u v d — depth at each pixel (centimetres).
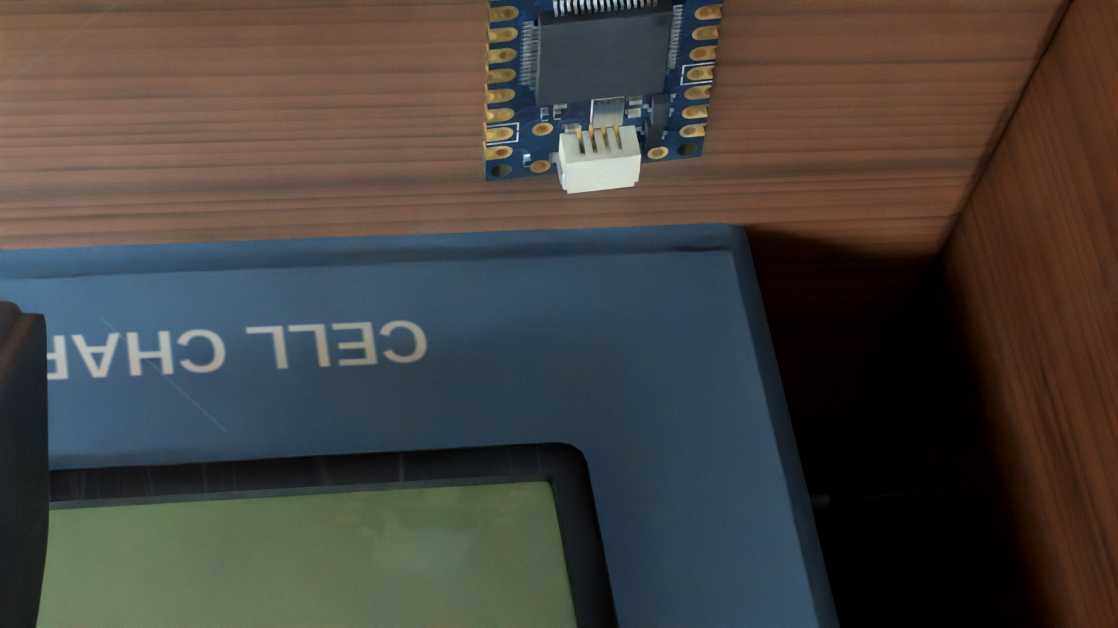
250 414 22.5
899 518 27.1
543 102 21.9
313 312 23.2
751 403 23.4
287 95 21.9
